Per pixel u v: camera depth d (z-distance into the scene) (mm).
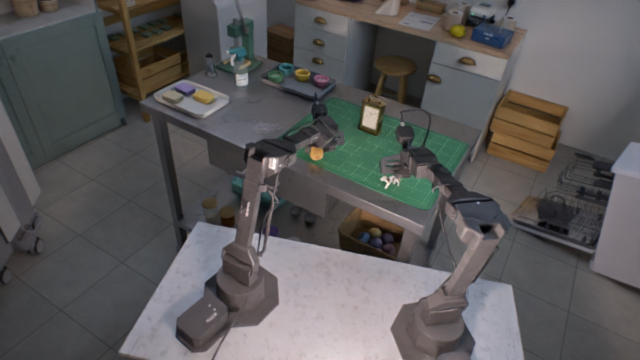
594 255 2375
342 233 1985
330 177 1452
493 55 2612
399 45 3467
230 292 1131
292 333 1142
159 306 1180
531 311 2142
